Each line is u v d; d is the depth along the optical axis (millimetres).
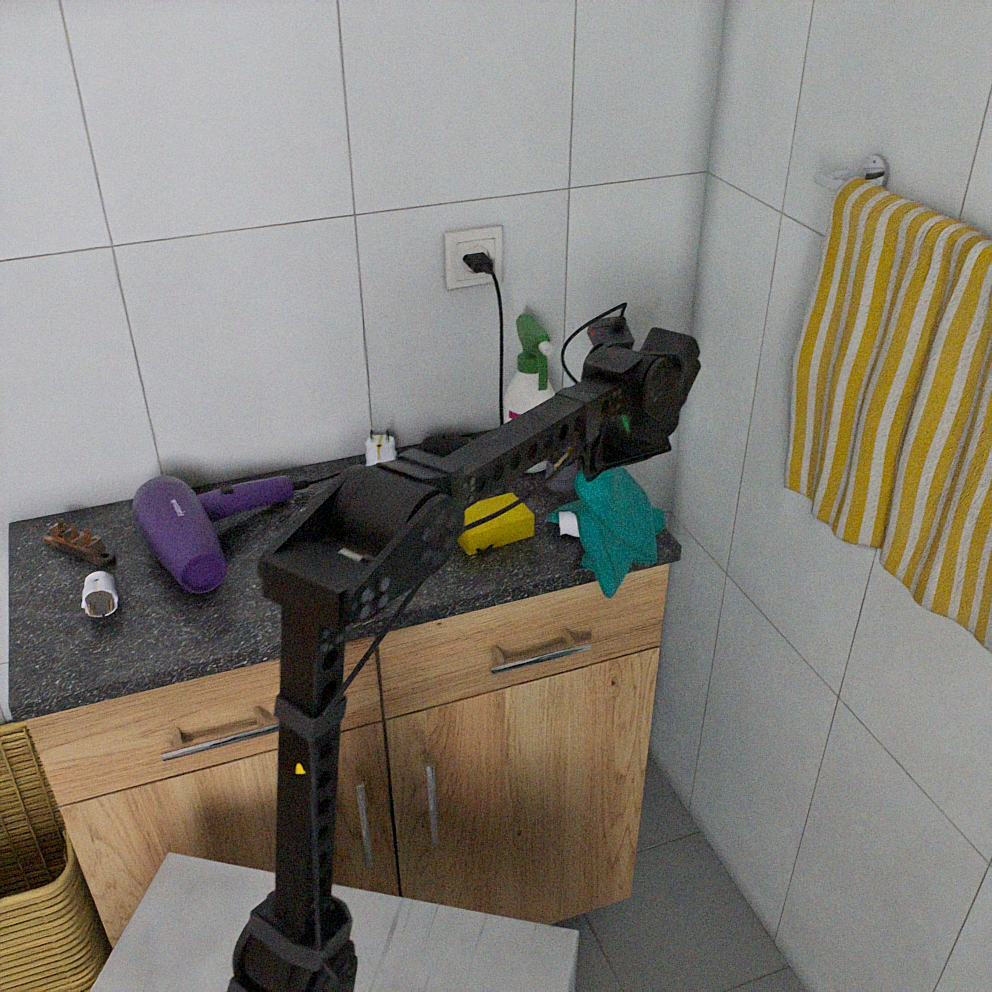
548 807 1583
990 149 1017
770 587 1580
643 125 1428
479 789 1501
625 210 1490
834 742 1503
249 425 1463
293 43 1215
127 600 1274
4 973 1390
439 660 1333
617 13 1331
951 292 985
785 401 1440
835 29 1186
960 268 968
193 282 1326
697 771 1964
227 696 1241
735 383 1552
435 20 1257
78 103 1169
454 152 1355
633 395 1057
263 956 848
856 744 1451
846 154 1215
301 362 1440
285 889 830
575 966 1078
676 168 1482
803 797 1617
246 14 1180
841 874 1559
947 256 989
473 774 1479
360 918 1078
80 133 1186
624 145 1435
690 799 2021
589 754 1548
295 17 1200
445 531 774
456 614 1287
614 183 1461
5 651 1520
